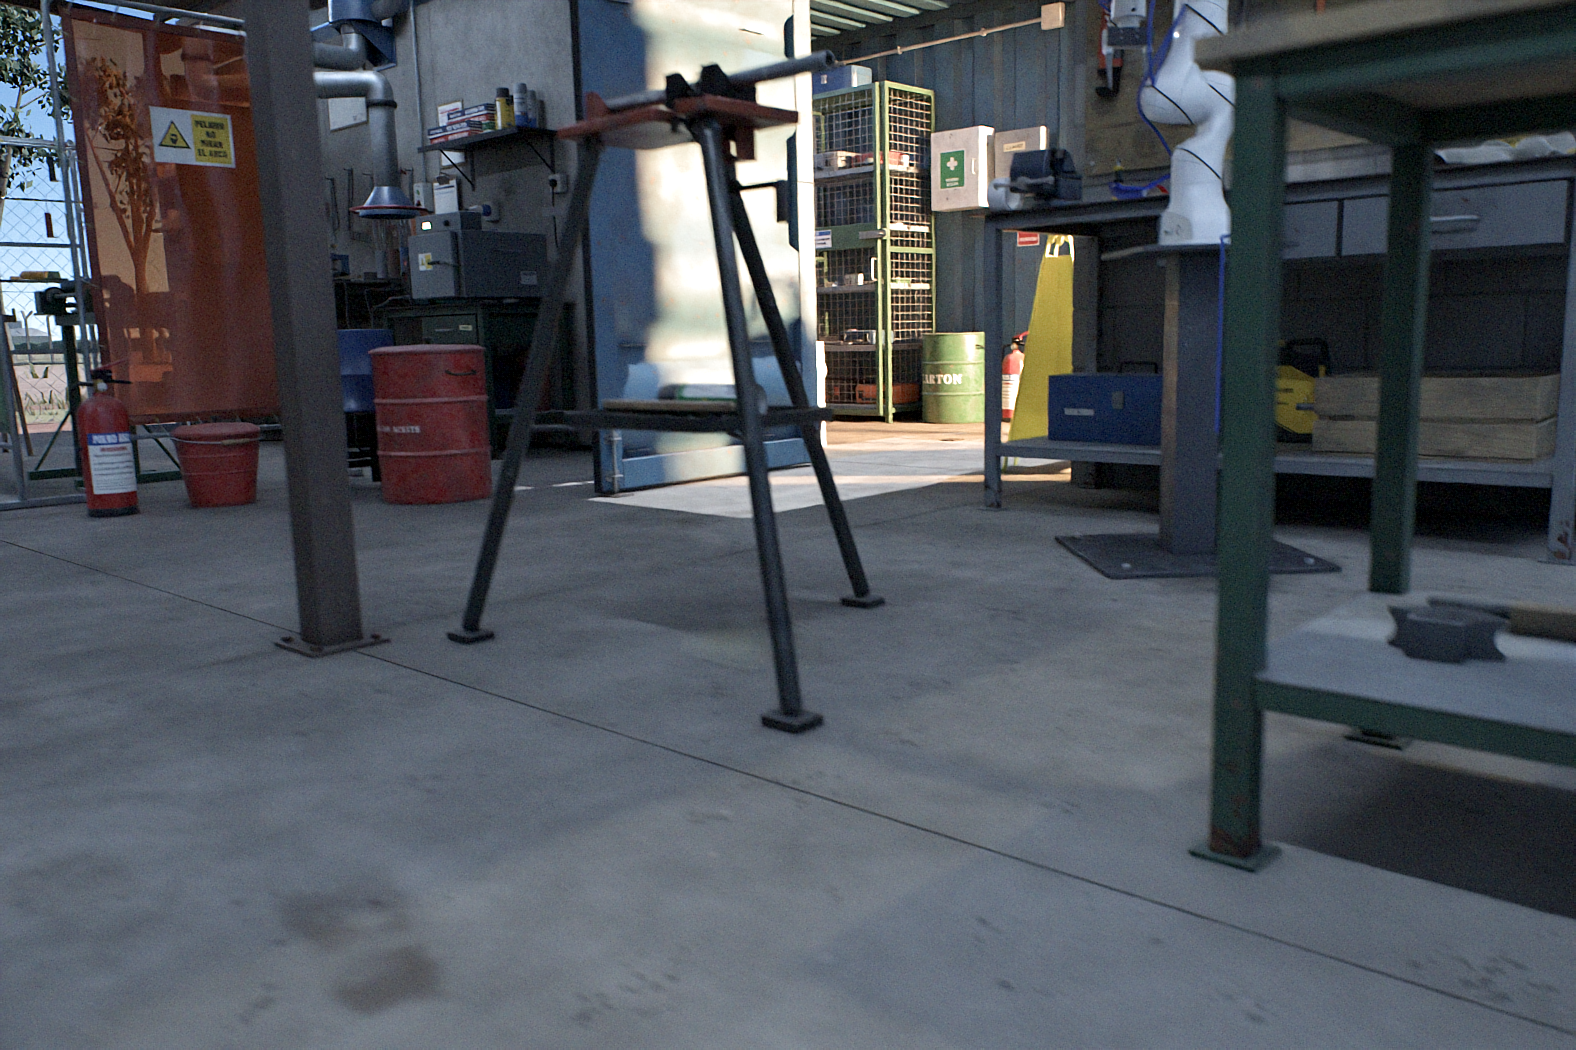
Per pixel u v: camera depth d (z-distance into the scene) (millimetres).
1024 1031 970
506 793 1506
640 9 4247
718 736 1698
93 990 1070
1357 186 2894
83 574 3053
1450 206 2764
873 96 6981
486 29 6082
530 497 4305
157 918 1201
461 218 5553
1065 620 2311
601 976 1070
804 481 4557
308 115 2116
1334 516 3436
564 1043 970
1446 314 3403
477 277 5630
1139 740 1637
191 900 1238
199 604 2660
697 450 4606
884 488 4296
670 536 3393
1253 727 1236
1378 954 1073
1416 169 1485
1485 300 3334
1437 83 1299
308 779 1573
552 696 1908
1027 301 7070
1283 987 1024
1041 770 1536
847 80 7382
